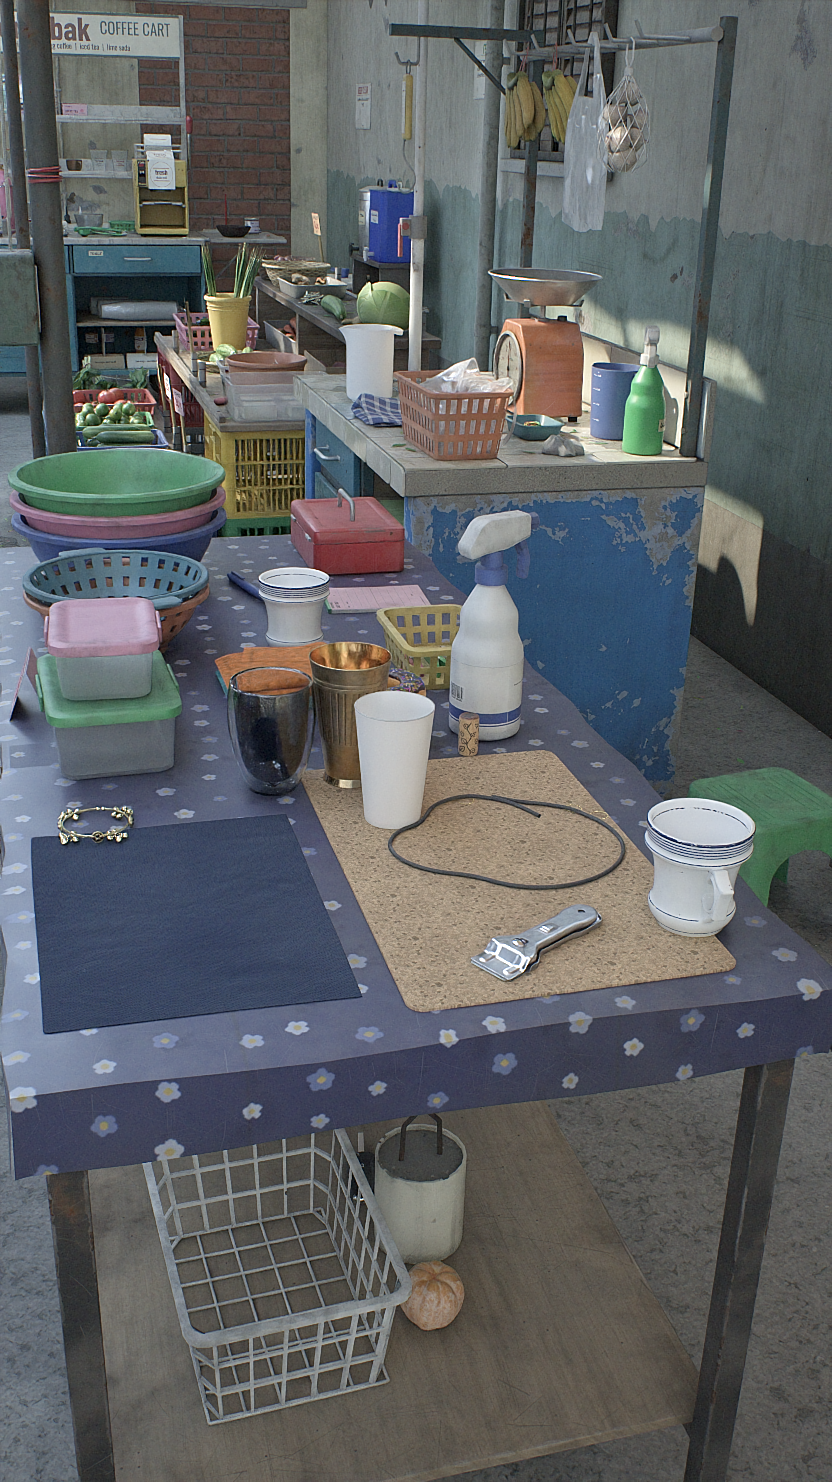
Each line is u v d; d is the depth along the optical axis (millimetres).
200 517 2039
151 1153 1024
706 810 1227
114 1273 1534
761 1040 1143
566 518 2781
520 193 5406
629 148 2756
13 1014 1073
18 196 5073
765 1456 1622
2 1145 2083
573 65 4732
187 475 2172
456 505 2710
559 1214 1639
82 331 7632
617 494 2790
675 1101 2225
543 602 2839
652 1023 1107
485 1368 1430
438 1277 1469
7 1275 1847
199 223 8477
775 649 3827
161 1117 1018
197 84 8178
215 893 1248
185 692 1687
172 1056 1030
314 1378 1370
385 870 1292
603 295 4732
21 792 1425
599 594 2865
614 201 4585
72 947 1159
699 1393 1364
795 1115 2200
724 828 1222
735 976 1149
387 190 6327
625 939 1193
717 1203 2013
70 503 1950
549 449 2799
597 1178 2055
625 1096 2233
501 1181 1688
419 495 2683
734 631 4044
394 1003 1101
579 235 4886
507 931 1200
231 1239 1582
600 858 1325
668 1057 1121
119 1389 1391
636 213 4434
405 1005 1099
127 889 1250
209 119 8271
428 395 2664
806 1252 1927
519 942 1155
